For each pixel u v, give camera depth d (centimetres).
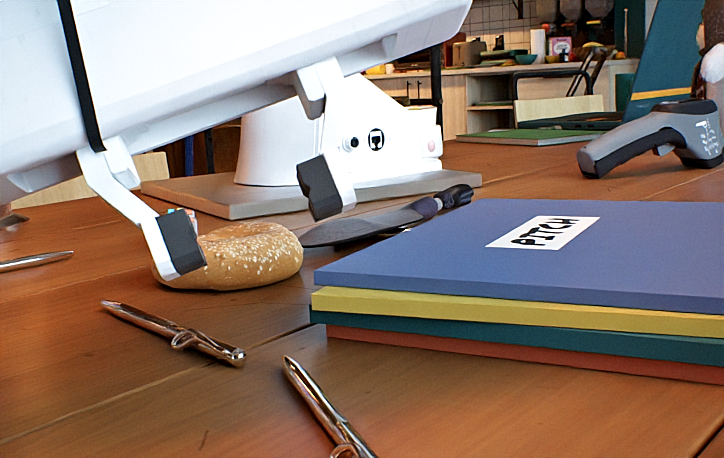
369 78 622.4
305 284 47.5
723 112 102.7
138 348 37.3
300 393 29.8
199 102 26.8
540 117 301.3
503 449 25.3
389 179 83.5
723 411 27.2
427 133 110.6
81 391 32.3
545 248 39.0
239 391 31.3
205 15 26.9
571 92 381.4
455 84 580.7
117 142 26.8
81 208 85.3
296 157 82.4
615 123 147.5
